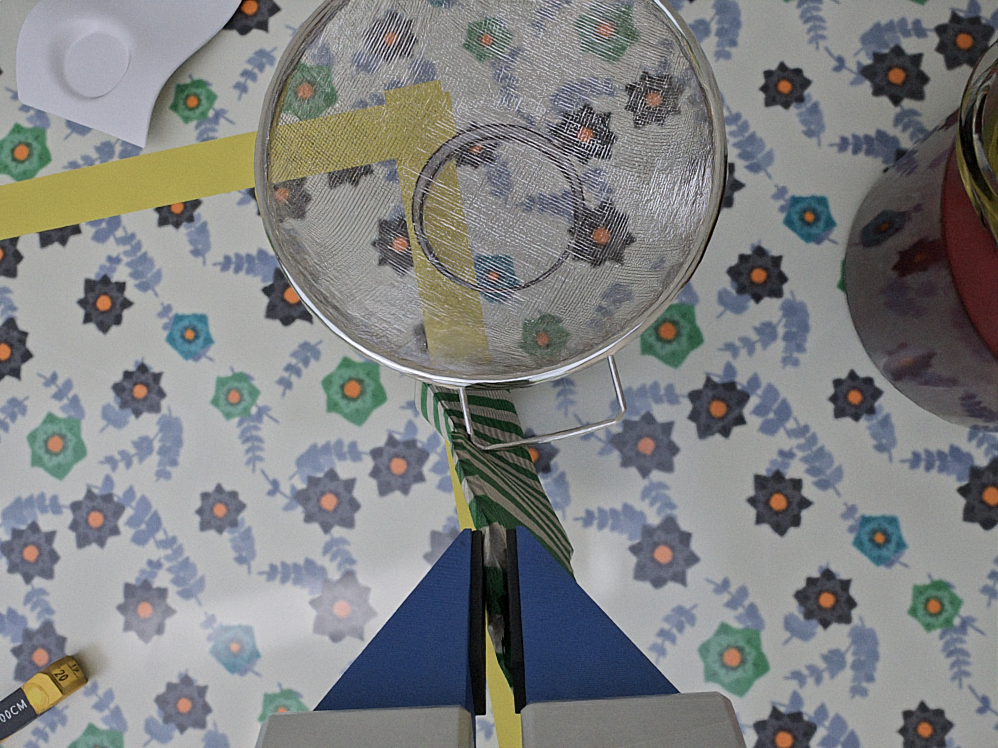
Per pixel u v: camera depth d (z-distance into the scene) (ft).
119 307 1.567
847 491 1.443
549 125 1.539
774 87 1.516
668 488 1.466
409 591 1.482
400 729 0.307
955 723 1.396
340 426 1.517
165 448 1.537
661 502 1.464
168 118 1.595
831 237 1.484
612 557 1.462
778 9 1.528
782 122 1.509
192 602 1.507
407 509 1.495
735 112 1.517
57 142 1.607
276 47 1.592
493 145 1.477
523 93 1.467
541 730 0.303
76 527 1.535
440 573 0.422
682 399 1.478
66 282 1.580
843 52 1.513
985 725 1.392
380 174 1.467
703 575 1.448
